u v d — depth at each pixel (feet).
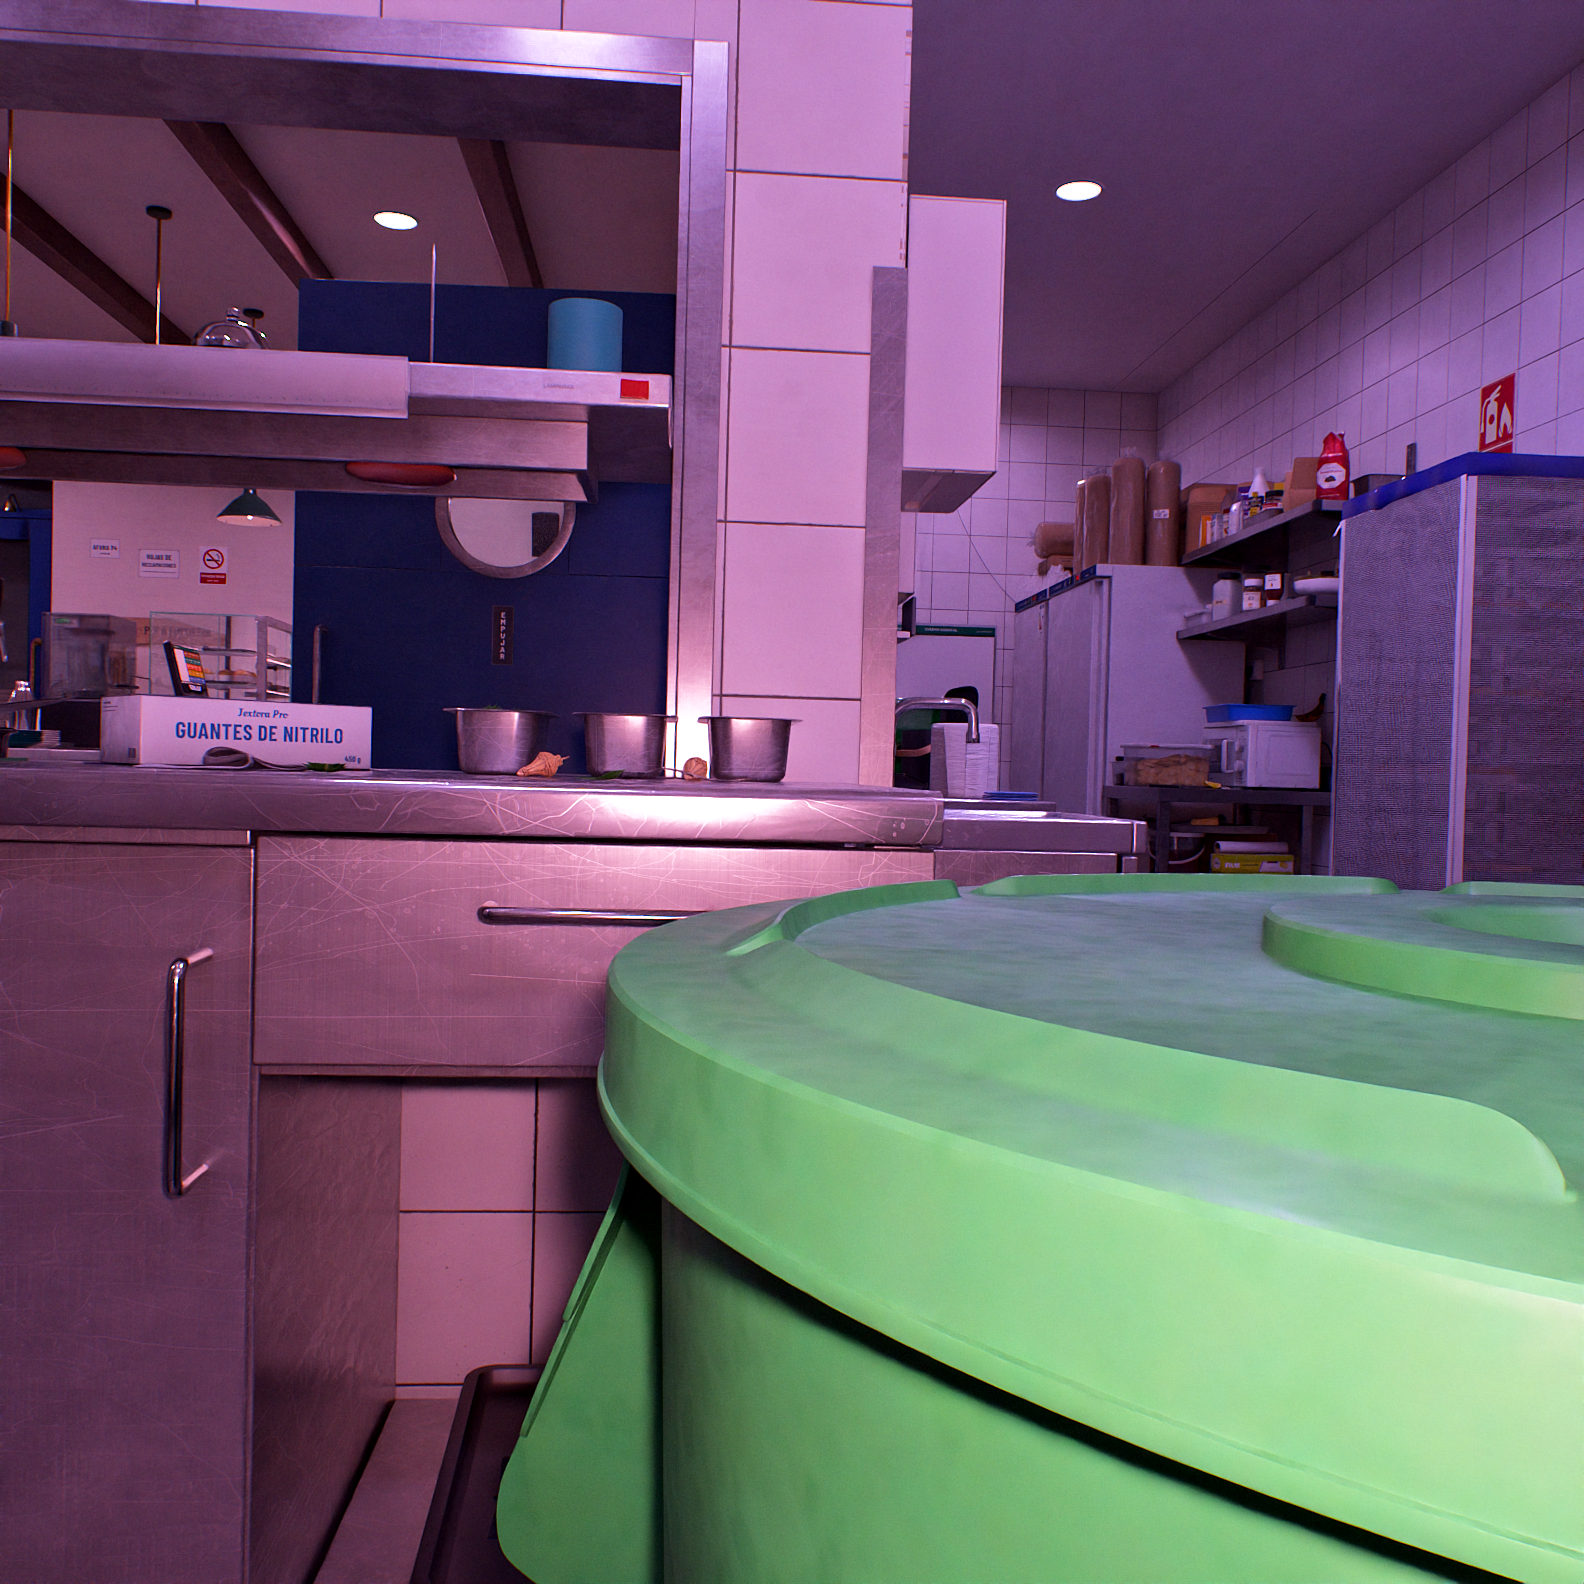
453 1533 3.989
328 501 10.904
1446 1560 0.616
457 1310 5.292
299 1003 3.322
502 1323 5.307
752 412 5.301
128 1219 3.379
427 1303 5.283
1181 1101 0.781
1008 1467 0.778
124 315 20.626
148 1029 3.372
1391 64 13.298
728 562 5.308
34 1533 3.379
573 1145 5.312
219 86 5.321
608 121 5.523
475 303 10.921
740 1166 0.899
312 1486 4.037
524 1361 5.317
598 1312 1.713
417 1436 4.882
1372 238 17.130
